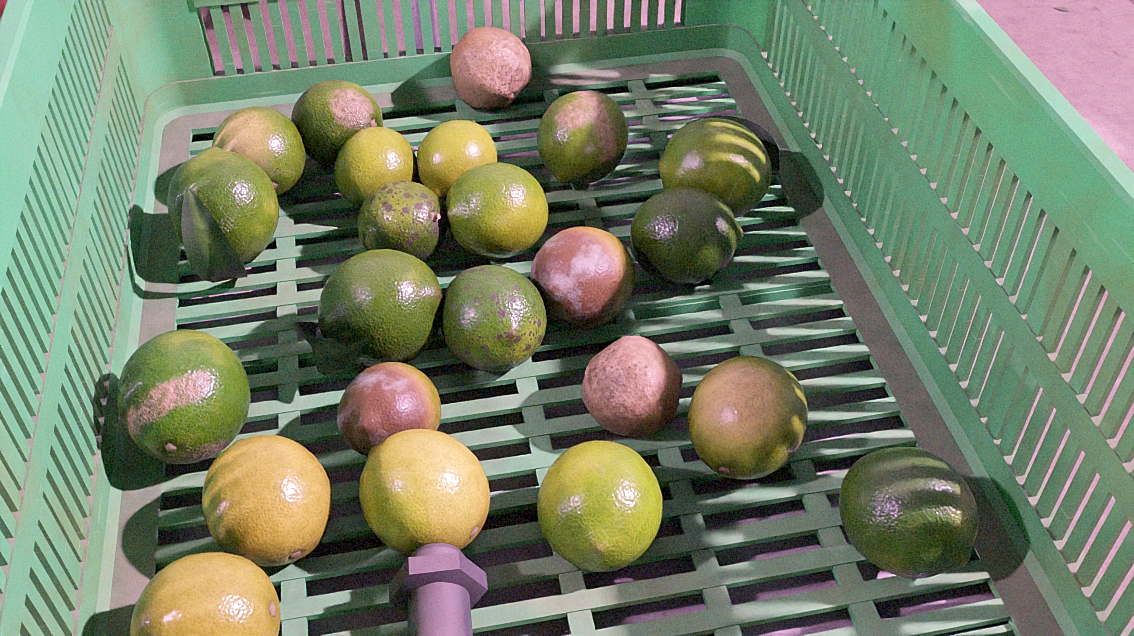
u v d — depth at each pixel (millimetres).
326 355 540
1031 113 440
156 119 721
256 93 739
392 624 466
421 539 460
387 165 632
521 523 521
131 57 684
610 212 660
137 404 490
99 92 595
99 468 499
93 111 578
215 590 419
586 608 471
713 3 761
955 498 451
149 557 489
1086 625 451
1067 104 430
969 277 509
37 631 401
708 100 744
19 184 445
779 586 497
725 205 594
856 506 463
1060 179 427
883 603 490
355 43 729
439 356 576
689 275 591
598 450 470
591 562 459
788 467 542
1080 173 414
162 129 722
